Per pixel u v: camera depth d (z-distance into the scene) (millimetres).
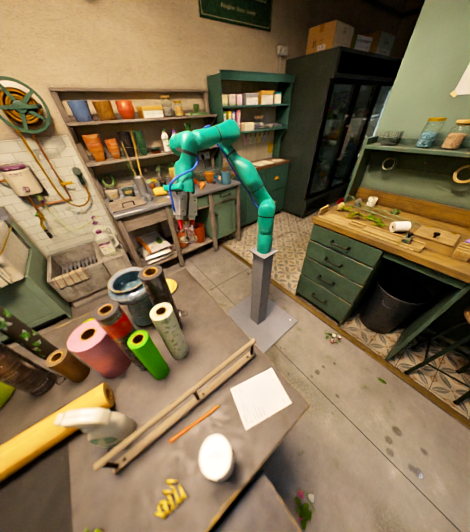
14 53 1324
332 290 1540
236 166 939
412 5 3278
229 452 373
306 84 2411
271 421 508
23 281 1472
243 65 2246
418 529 865
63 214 1910
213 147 2291
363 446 1082
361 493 952
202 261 2490
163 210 1916
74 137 1611
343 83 2308
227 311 1836
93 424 380
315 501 938
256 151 2927
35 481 439
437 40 1024
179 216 713
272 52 2374
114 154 1795
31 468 456
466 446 1065
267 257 1191
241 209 2863
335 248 1362
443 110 1103
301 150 2819
